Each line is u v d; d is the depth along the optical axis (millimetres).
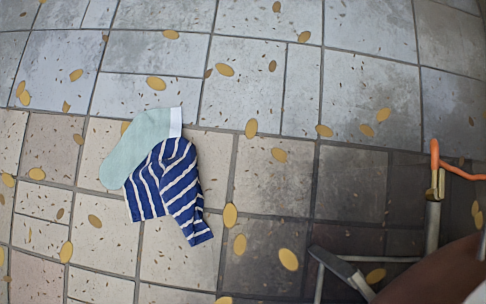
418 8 822
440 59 794
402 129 752
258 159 735
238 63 778
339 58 787
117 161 725
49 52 781
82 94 759
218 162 734
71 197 712
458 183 729
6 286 662
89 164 727
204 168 731
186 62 776
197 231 699
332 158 738
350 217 712
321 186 725
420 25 813
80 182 718
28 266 676
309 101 762
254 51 784
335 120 757
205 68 778
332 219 711
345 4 817
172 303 672
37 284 668
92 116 753
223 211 712
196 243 695
